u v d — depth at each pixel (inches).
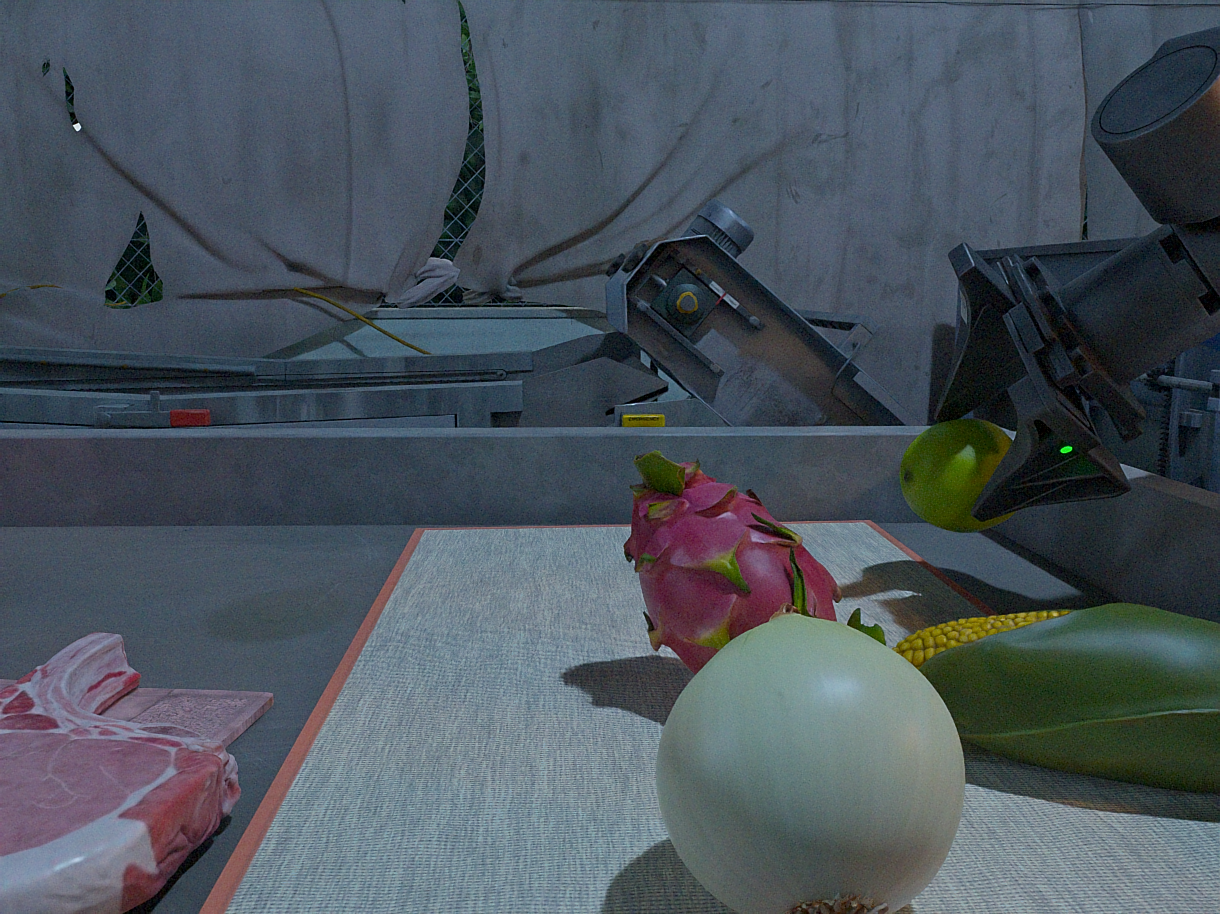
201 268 118.96
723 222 88.19
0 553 26.66
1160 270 17.78
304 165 117.06
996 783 13.89
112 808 11.27
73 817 11.05
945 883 11.57
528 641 19.51
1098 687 13.16
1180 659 13.05
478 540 27.31
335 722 15.91
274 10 115.01
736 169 119.68
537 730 15.60
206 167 116.13
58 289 117.39
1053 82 121.86
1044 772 14.20
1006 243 124.10
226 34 114.76
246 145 115.98
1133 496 21.78
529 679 17.63
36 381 94.42
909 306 124.99
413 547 26.59
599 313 122.64
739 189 121.16
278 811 13.21
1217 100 15.51
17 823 10.90
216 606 22.17
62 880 10.23
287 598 22.72
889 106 120.59
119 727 13.35
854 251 124.10
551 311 124.79
